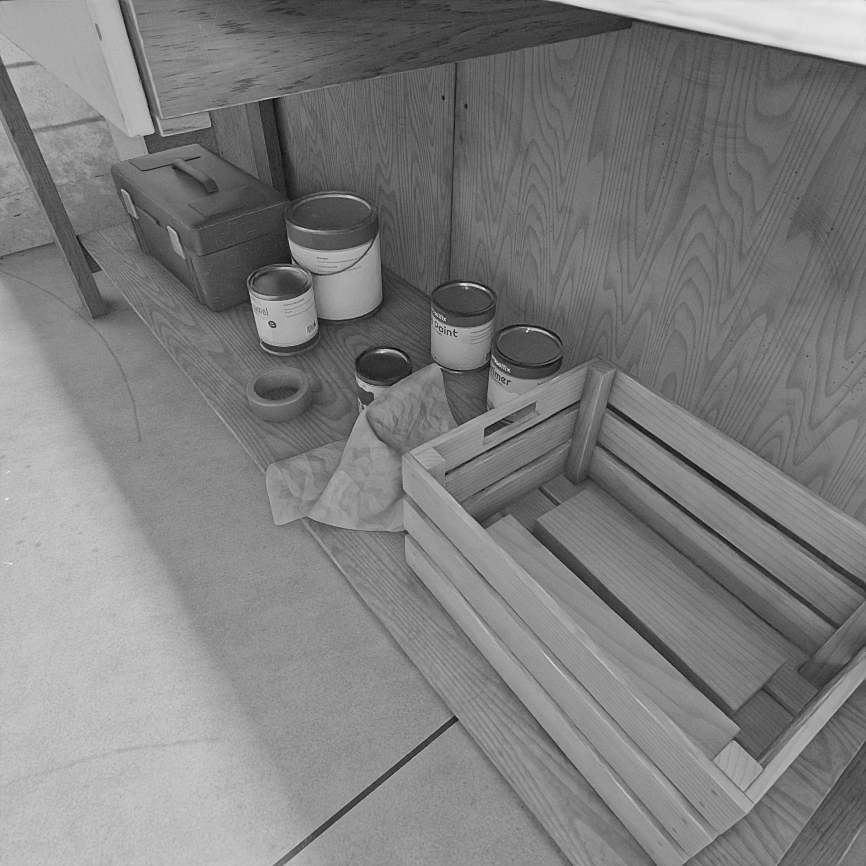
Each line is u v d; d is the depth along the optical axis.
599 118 0.826
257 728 0.821
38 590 0.970
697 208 0.770
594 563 0.721
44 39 0.530
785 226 0.696
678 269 0.829
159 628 0.924
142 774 0.779
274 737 0.813
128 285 1.262
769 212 0.704
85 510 1.087
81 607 0.949
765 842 0.562
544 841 0.730
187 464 1.170
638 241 0.860
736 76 0.670
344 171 1.406
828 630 0.639
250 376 1.049
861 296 0.665
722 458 0.659
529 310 1.105
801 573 0.637
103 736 0.812
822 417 0.758
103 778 0.775
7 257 1.748
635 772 0.496
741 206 0.726
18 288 1.627
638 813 0.521
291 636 0.917
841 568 0.827
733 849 0.558
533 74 0.880
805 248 0.689
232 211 1.108
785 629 0.685
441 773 0.783
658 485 0.757
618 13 0.095
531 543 0.741
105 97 0.453
